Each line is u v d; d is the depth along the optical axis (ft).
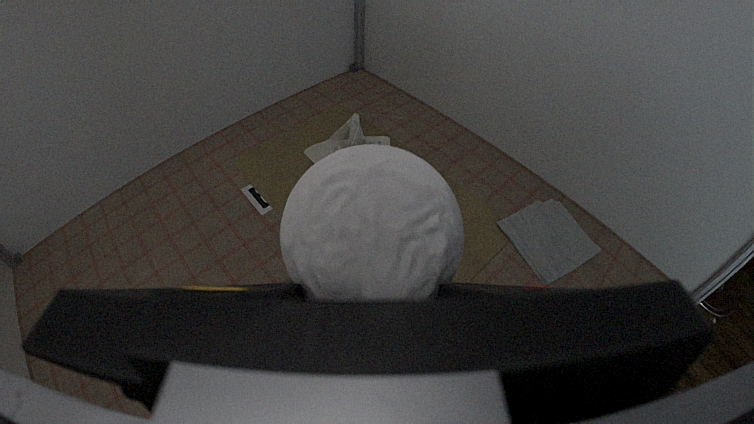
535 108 2.175
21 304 1.647
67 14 1.370
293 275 0.325
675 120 1.453
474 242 2.061
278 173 2.385
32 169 1.691
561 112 2.036
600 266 1.962
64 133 1.762
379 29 2.853
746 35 0.909
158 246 2.004
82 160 1.962
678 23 1.178
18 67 1.305
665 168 1.629
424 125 2.756
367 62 3.213
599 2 1.458
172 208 2.194
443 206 0.304
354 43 3.095
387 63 3.024
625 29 1.431
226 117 2.671
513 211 2.228
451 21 2.287
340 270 0.300
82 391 1.391
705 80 1.206
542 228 2.127
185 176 2.380
